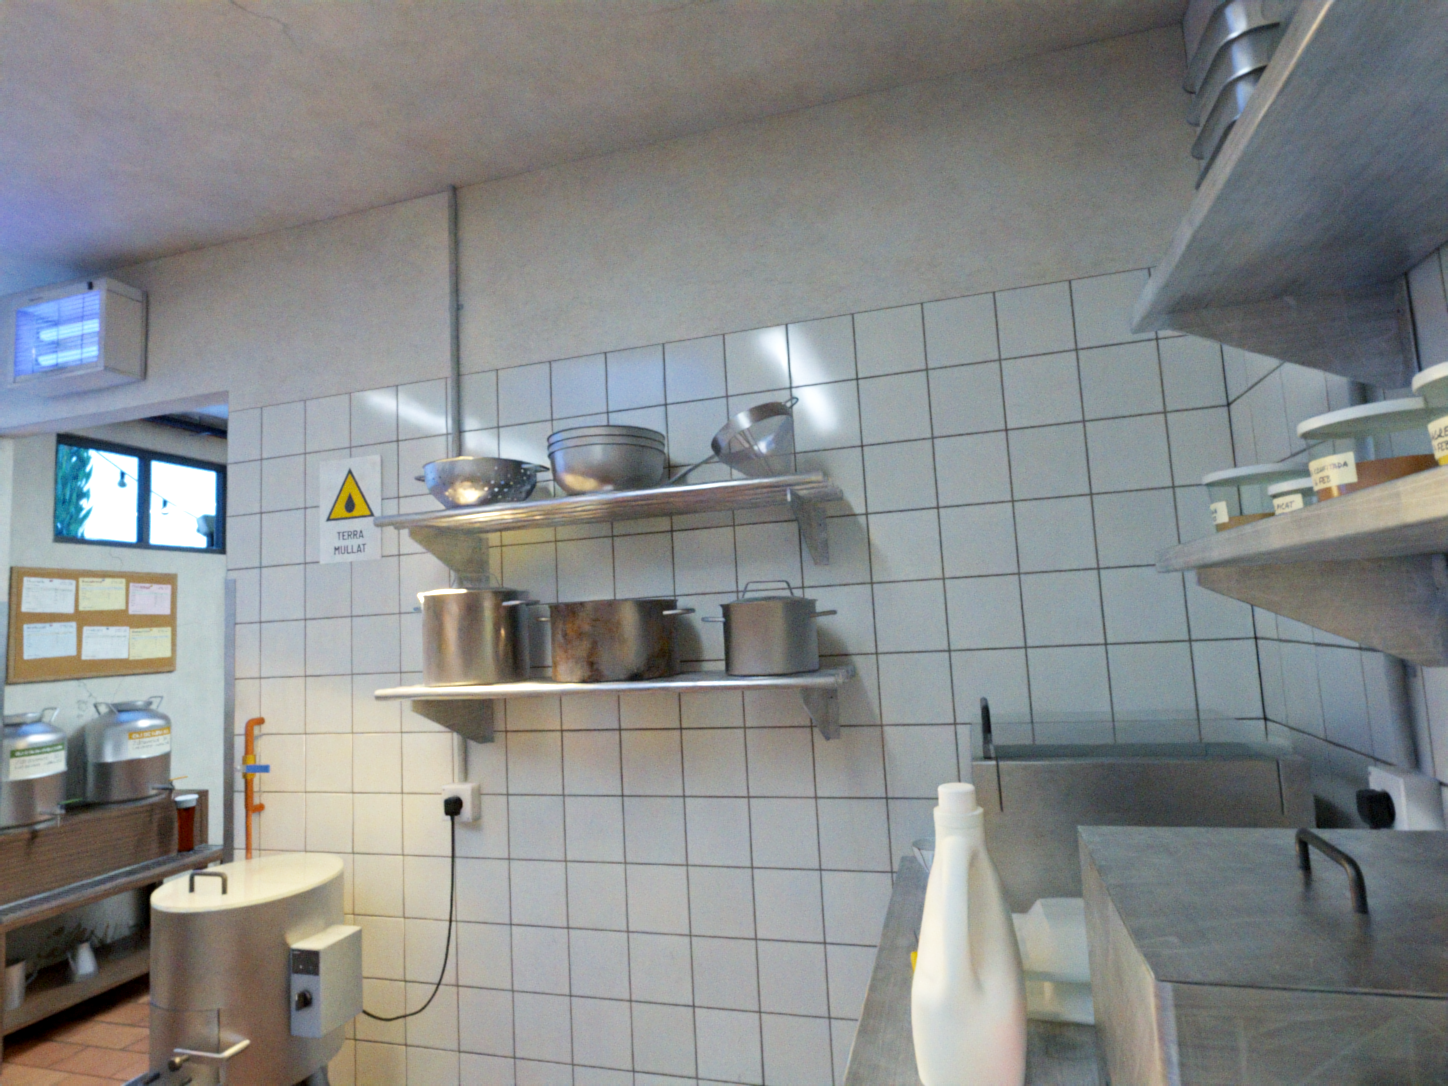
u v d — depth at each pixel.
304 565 2.158
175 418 3.883
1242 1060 0.474
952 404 1.711
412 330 2.120
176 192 2.061
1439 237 0.831
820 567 1.762
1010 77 1.733
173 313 2.368
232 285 2.311
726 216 1.894
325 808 2.074
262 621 2.182
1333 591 0.938
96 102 1.705
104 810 3.280
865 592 1.730
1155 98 1.646
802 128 1.858
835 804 1.711
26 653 3.259
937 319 1.735
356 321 2.175
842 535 1.754
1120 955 0.606
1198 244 0.819
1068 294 1.663
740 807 1.769
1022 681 1.627
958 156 1.751
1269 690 1.468
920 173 1.772
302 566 2.159
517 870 1.908
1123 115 1.661
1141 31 1.665
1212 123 0.898
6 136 1.799
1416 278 0.909
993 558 1.662
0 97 1.672
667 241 1.932
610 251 1.973
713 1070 1.738
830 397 1.787
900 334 1.755
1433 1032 0.449
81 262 2.399
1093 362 1.638
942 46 1.680
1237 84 0.828
